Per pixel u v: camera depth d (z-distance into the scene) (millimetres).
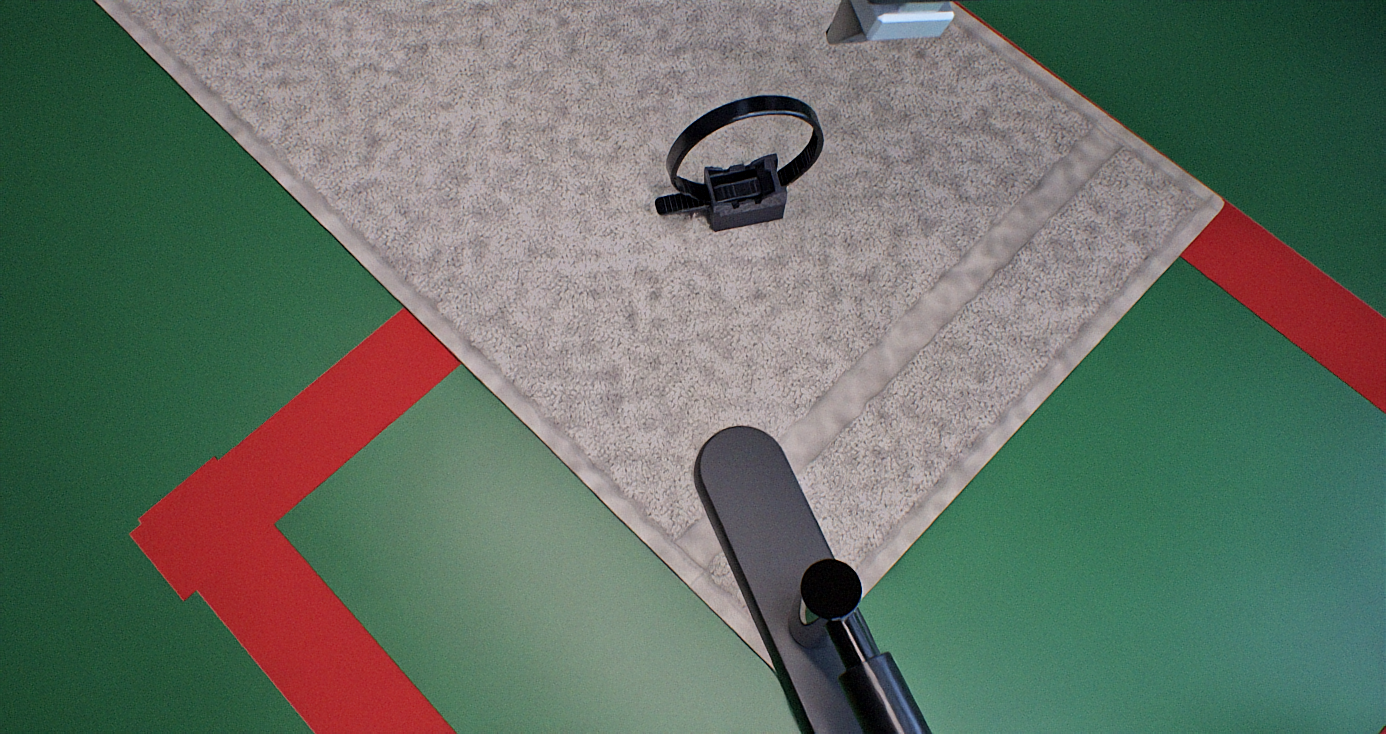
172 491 505
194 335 534
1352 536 494
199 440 515
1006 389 517
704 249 545
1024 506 500
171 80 590
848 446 507
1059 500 501
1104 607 483
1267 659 475
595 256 544
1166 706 468
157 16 600
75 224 557
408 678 474
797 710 457
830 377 520
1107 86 584
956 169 561
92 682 474
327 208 555
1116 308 532
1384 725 464
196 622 483
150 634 482
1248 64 589
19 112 583
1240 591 486
